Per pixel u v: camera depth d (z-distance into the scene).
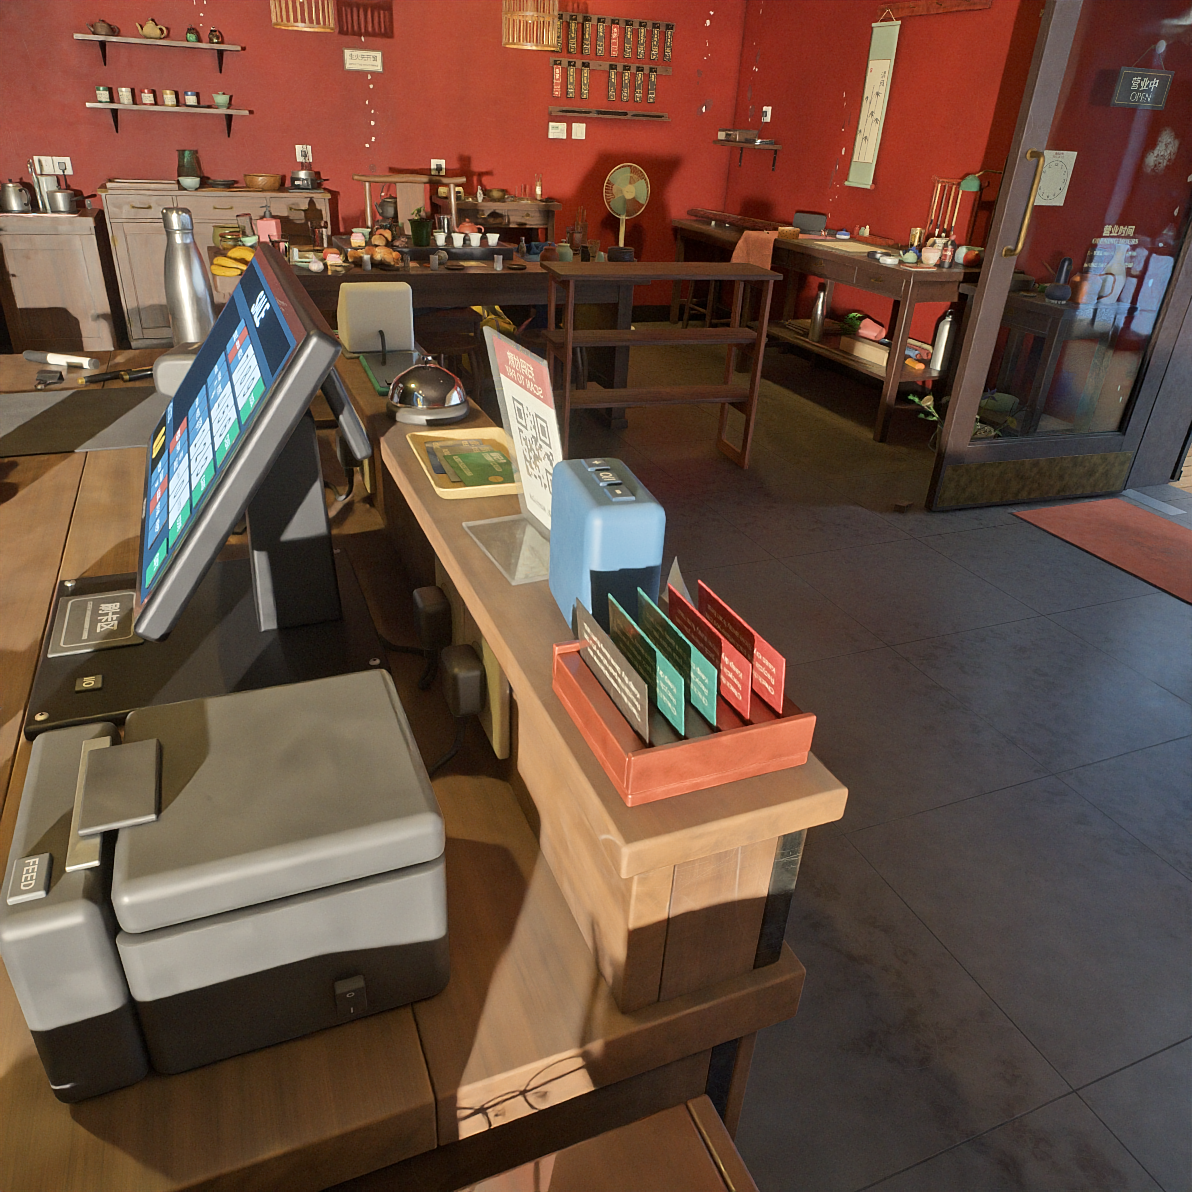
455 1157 0.467
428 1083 0.429
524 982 0.481
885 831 1.902
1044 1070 1.432
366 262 3.540
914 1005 1.526
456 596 0.652
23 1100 0.412
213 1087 0.422
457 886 0.538
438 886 0.430
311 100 5.094
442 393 0.890
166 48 4.739
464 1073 0.434
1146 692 2.436
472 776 0.627
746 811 0.418
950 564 3.099
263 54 4.911
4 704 0.673
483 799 0.607
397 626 0.802
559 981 0.483
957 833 1.907
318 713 0.477
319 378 0.531
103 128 4.791
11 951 0.356
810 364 5.531
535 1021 0.461
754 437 4.243
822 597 2.834
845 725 2.232
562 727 0.468
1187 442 3.859
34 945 0.359
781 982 0.492
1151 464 3.848
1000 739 2.213
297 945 0.412
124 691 0.674
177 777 0.427
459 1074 0.434
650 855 0.401
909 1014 1.510
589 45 5.494
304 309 0.568
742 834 0.420
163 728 0.459
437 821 0.414
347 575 0.856
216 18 4.762
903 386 4.923
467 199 5.343
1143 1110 1.381
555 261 3.791
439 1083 0.429
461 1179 0.478
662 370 5.283
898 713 2.290
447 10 5.148
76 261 4.657
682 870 0.431
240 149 5.071
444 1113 0.430
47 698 0.661
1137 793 2.055
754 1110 1.350
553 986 0.480
